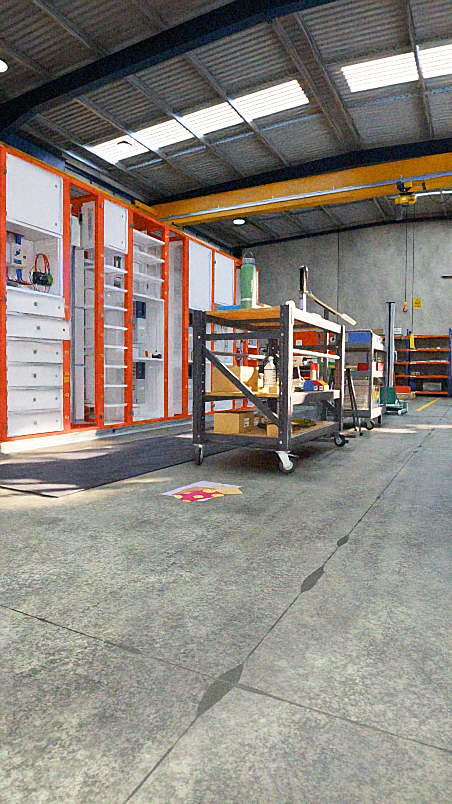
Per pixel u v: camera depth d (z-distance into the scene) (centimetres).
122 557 144.6
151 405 515.2
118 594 119.9
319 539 162.4
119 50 717.1
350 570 136.2
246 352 685.3
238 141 1010.7
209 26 635.8
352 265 1555.7
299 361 318.9
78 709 77.5
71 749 68.8
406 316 1487.0
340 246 1570.8
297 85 821.9
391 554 148.7
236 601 116.9
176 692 82.4
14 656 92.0
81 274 431.2
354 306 1558.1
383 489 235.6
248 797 61.1
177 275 581.5
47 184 361.0
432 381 1460.2
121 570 134.8
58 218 371.6
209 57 740.7
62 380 381.1
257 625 105.5
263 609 112.9
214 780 63.8
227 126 947.6
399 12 637.1
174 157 1071.0
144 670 88.6
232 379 285.0
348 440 397.9
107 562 140.5
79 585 124.6
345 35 690.8
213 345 598.9
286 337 266.9
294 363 321.4
